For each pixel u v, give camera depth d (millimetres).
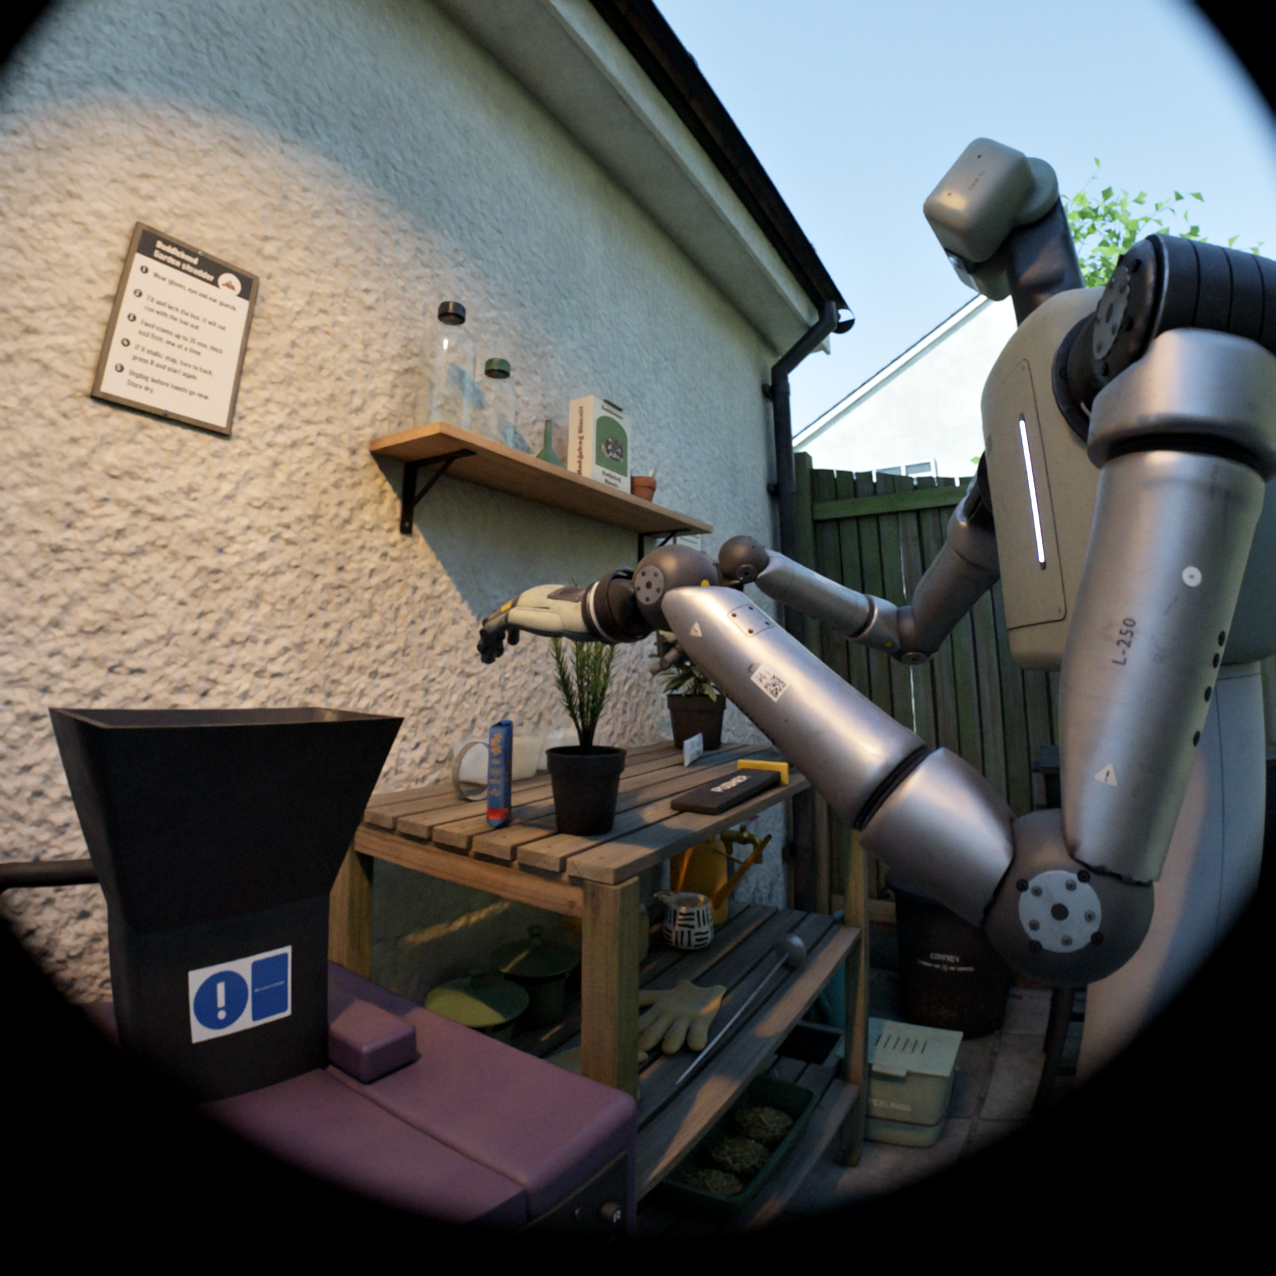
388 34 1094
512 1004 752
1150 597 314
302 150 925
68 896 558
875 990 1871
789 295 2281
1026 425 532
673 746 1415
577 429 1305
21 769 551
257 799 402
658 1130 628
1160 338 338
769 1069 1205
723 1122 1007
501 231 1299
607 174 1699
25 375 603
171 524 719
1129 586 324
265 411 837
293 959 417
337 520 909
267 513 823
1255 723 432
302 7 940
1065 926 285
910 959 1674
